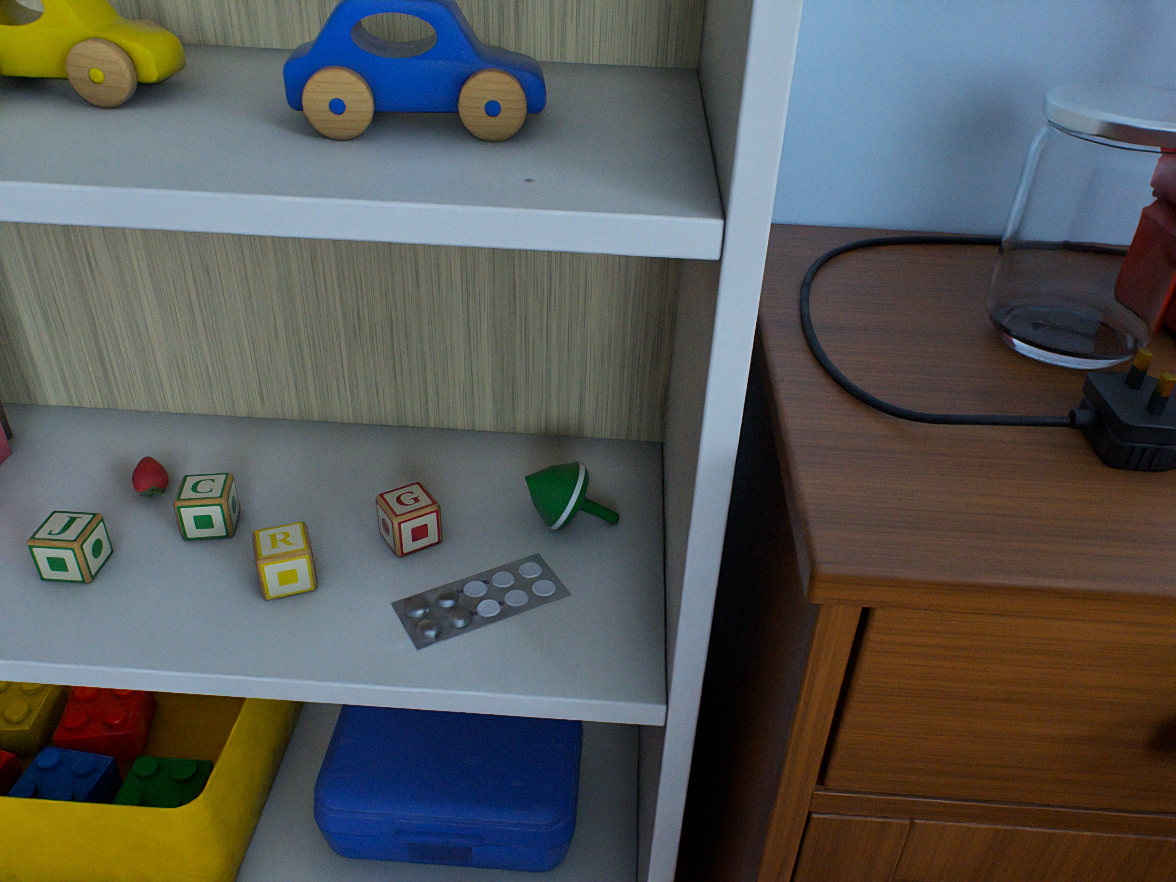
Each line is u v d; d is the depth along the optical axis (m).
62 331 0.747
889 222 0.673
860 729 0.428
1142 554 0.371
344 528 0.664
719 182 0.419
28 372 0.770
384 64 0.446
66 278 0.721
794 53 0.344
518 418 0.767
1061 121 0.447
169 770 0.783
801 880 0.496
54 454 0.727
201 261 0.707
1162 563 0.367
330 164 0.423
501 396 0.757
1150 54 0.603
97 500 0.681
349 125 0.448
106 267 0.714
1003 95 0.622
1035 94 0.620
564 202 0.392
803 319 0.527
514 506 0.692
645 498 0.706
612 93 0.549
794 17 0.337
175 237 0.697
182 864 0.700
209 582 0.614
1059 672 0.401
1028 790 0.444
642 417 0.760
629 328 0.717
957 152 0.643
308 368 0.753
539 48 0.611
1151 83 0.612
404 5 0.433
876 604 0.365
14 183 0.391
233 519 0.651
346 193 0.393
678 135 0.481
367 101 0.443
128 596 0.601
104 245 0.704
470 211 0.386
